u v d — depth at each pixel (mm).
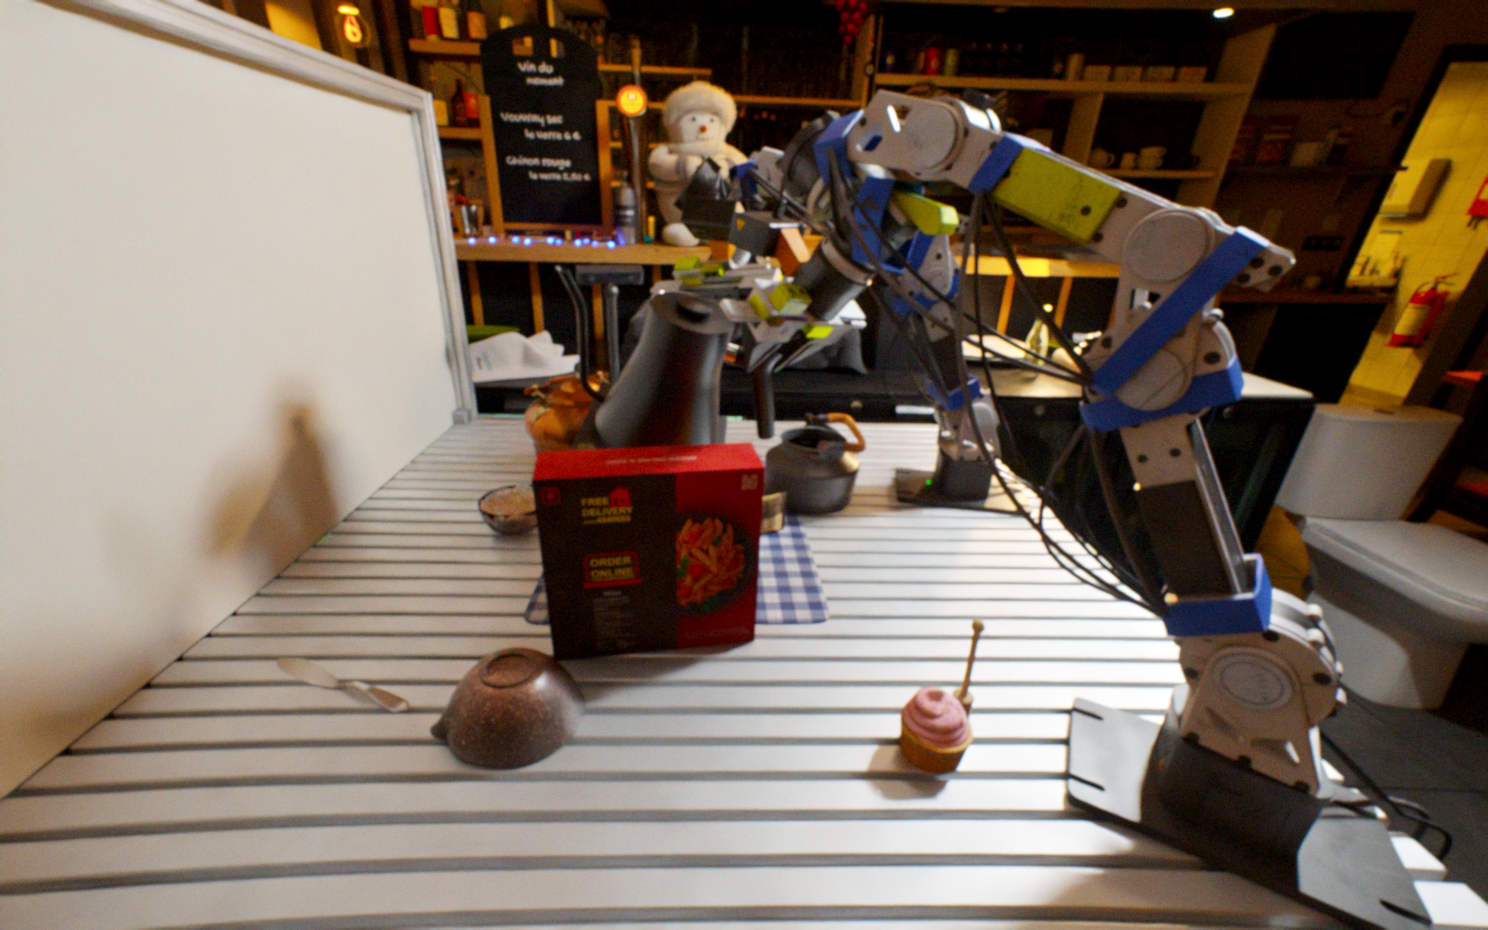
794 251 603
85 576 550
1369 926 434
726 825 483
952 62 3121
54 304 523
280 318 773
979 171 450
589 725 571
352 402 928
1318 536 1909
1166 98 3372
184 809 489
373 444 987
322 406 857
